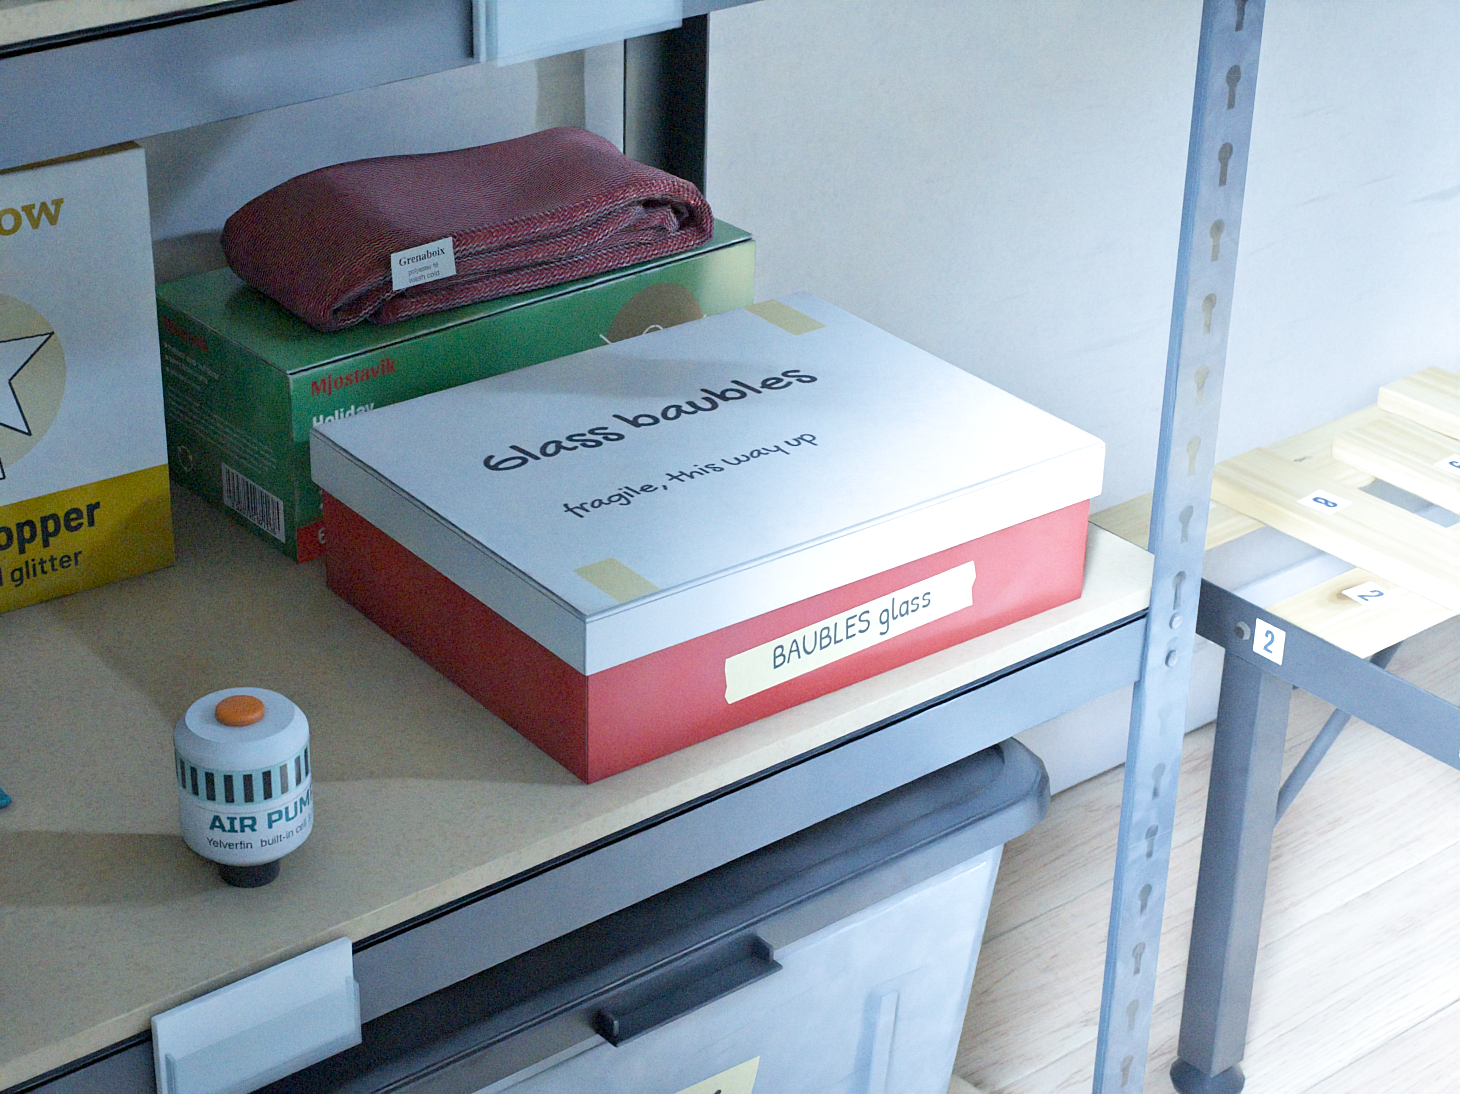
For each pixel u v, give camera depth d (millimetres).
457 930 1201
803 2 1777
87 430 1369
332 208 1458
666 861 1270
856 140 1852
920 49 1859
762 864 1393
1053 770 2229
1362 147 2210
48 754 1269
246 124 1548
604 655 1227
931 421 1394
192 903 1170
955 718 1366
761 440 1371
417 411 1391
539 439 1366
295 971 1143
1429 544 1819
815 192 1846
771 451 1360
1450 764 1653
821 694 1328
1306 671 1722
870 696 1330
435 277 1431
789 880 1373
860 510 1307
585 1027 1293
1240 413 2237
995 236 1974
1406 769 2292
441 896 1190
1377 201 2249
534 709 1276
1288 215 2181
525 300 1470
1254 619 1744
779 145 1810
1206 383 1390
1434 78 2237
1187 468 1406
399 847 1210
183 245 1551
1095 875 2148
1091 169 2013
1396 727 1678
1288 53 2107
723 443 1367
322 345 1414
